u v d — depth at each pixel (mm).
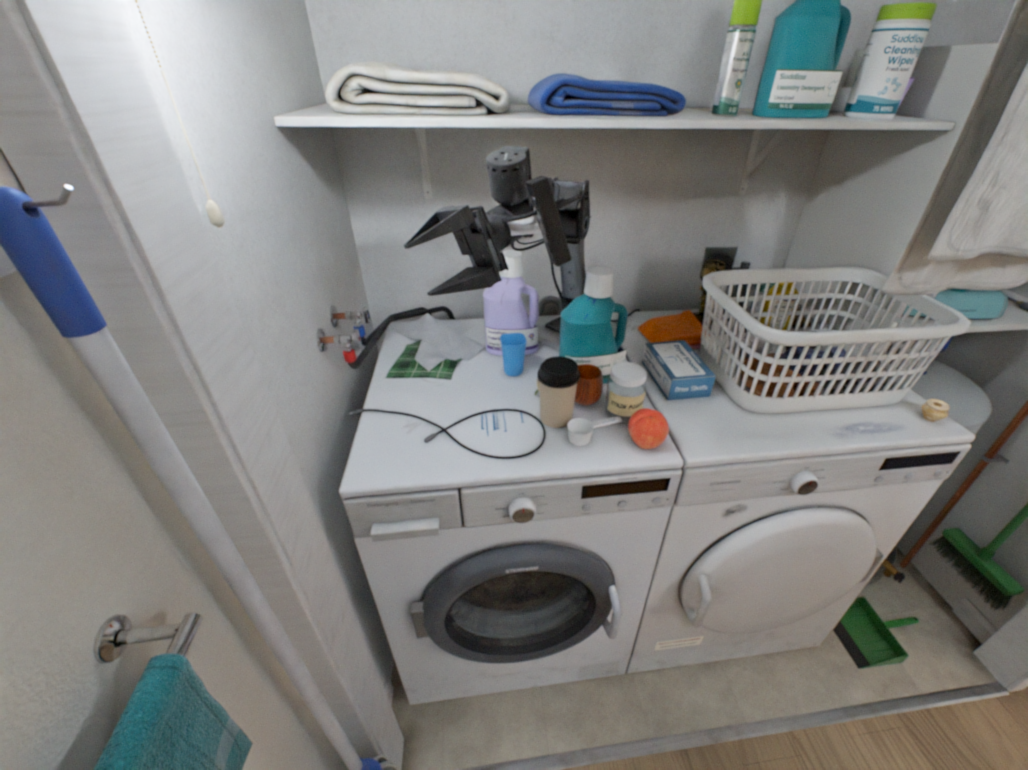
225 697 585
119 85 389
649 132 1299
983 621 1586
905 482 1069
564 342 1089
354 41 1098
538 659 1331
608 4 1124
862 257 1272
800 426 1030
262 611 548
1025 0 457
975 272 644
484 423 1019
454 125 878
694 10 1154
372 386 1129
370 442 961
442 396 1100
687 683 1473
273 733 701
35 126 337
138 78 412
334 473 1051
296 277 899
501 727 1366
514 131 1252
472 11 1096
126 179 390
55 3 332
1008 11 1249
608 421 977
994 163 499
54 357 379
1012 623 1442
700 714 1402
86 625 393
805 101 986
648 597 1221
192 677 409
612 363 1125
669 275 1560
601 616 1147
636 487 947
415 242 650
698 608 1127
